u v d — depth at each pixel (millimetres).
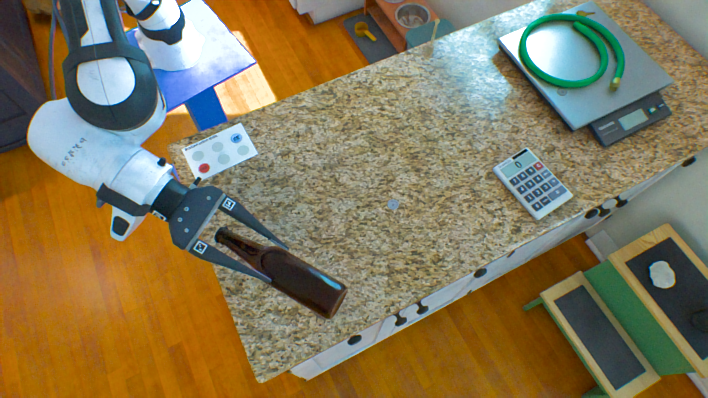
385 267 910
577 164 1019
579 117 1027
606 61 1080
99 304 1758
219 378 1645
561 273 1828
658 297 1324
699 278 1350
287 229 944
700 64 1151
